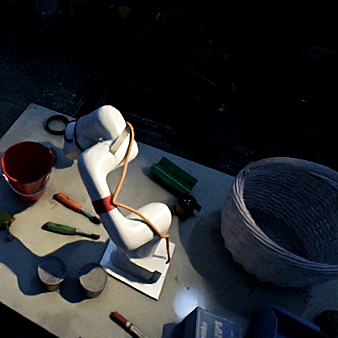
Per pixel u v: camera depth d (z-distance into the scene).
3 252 1.064
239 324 0.815
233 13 2.303
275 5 2.171
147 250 0.922
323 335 0.847
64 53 3.327
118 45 3.420
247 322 0.926
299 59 3.239
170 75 2.810
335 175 0.797
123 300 0.966
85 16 3.449
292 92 2.908
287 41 3.455
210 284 0.995
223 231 1.053
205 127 2.627
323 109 2.760
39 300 0.967
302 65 3.173
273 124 2.646
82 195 1.206
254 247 0.897
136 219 0.818
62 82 3.017
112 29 2.757
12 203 1.185
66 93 2.913
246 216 0.896
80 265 1.035
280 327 0.914
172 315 0.939
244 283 0.996
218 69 3.137
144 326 0.920
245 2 2.241
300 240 1.087
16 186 1.105
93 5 3.861
